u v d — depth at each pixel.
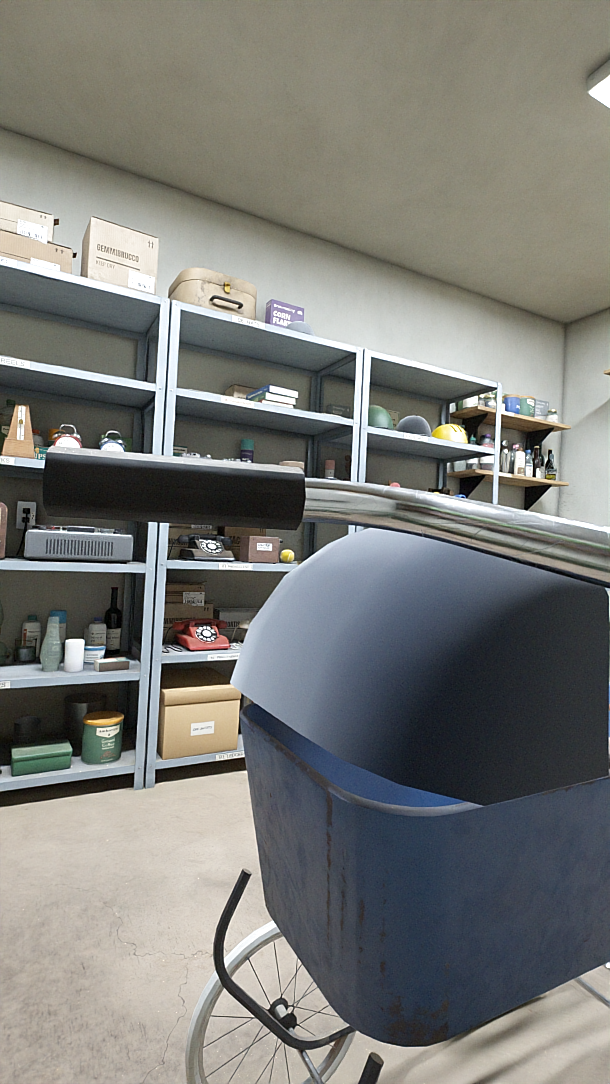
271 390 2.489
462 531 0.242
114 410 2.569
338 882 0.578
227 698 2.342
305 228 2.981
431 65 1.950
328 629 0.636
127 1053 1.051
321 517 0.269
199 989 1.211
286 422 2.752
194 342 2.682
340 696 0.570
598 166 2.407
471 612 0.575
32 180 2.408
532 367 3.871
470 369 3.600
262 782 0.741
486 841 0.564
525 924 0.616
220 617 2.648
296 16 1.795
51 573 2.447
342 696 0.568
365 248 3.149
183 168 2.551
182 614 2.554
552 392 3.968
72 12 1.819
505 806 0.569
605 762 0.627
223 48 1.924
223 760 2.502
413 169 2.482
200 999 0.881
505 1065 1.065
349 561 0.725
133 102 2.180
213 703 2.316
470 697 0.546
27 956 1.281
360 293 3.202
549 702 0.592
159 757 2.244
